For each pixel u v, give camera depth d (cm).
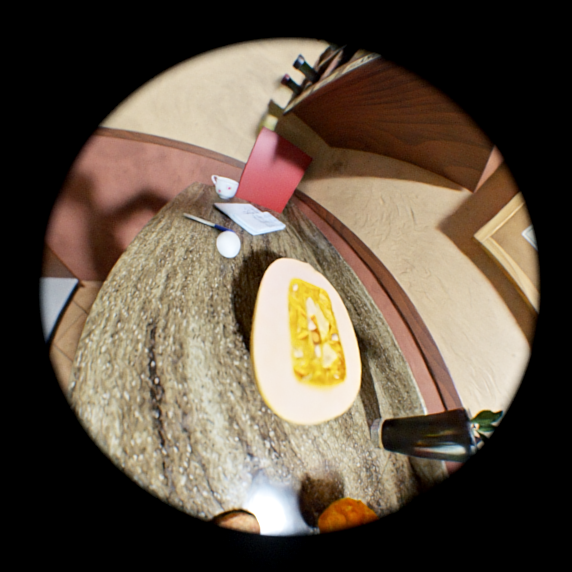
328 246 36.6
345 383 9.5
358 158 26.7
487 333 7.2
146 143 15.3
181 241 17.3
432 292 16.3
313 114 18.7
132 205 28.0
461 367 9.7
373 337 24.3
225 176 40.2
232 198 41.2
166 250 14.6
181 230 18.6
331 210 38.1
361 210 29.1
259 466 5.5
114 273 8.0
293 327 11.1
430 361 14.5
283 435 8.7
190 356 9.8
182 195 25.6
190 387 8.0
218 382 9.8
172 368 8.1
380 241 25.7
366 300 26.6
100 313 5.5
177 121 15.4
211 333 12.6
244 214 32.7
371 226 27.3
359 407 14.8
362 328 26.9
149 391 5.6
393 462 8.1
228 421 7.7
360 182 28.0
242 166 39.0
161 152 20.7
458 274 12.2
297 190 53.6
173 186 33.1
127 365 5.5
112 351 5.0
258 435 7.8
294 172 41.7
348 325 15.6
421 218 17.0
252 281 21.1
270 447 7.3
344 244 34.4
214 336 12.6
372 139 17.0
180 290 13.1
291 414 6.0
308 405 6.8
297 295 14.4
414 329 18.4
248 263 23.3
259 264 24.8
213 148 28.8
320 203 42.2
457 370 10.1
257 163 35.1
